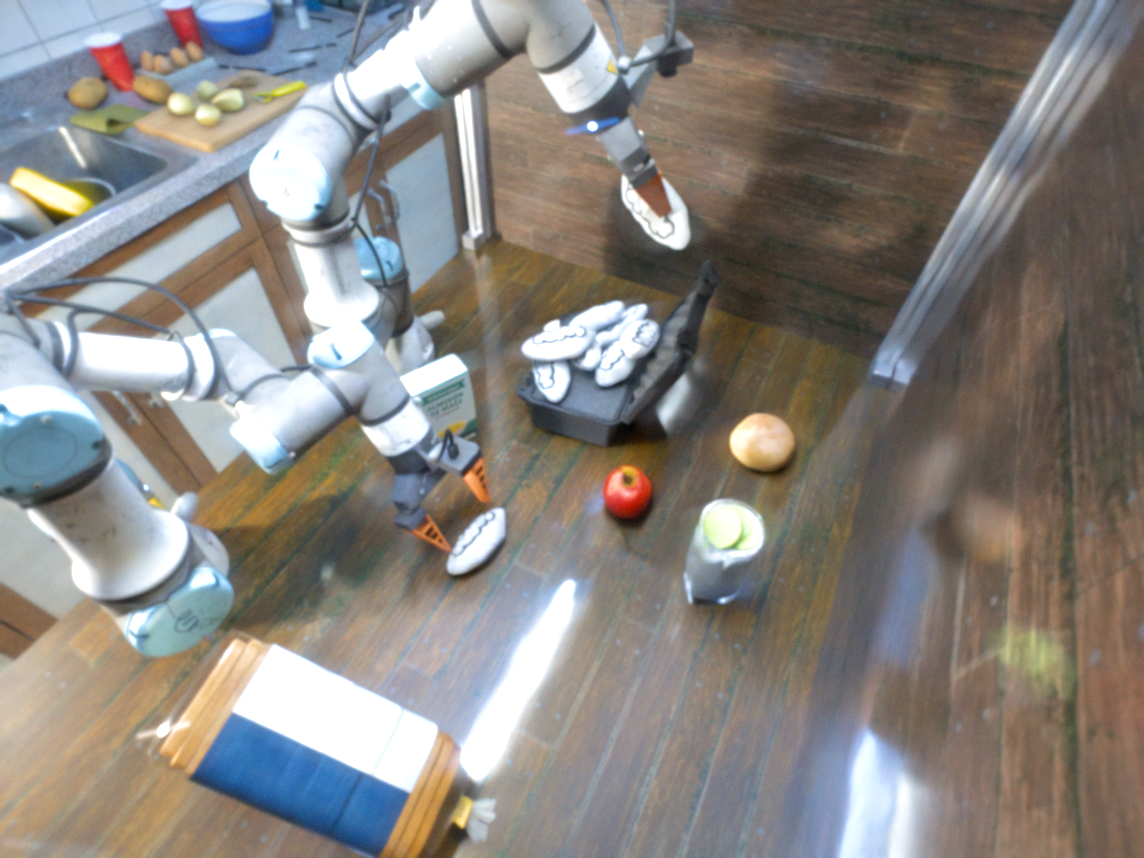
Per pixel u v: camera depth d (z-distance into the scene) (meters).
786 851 0.551
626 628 0.734
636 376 0.905
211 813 0.608
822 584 0.775
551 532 0.816
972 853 0.288
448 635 0.725
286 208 0.628
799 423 0.945
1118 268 0.379
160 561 0.537
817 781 0.545
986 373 0.540
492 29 0.496
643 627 0.735
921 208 0.840
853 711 0.526
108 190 1.339
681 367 0.741
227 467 0.875
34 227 1.231
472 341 1.051
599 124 0.570
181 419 1.459
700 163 0.943
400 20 0.622
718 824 0.609
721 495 0.858
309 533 0.809
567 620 0.739
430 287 1.144
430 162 1.944
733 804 0.620
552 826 0.605
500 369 1.009
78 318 1.167
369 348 0.614
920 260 0.888
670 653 0.716
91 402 1.249
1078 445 0.341
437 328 1.071
